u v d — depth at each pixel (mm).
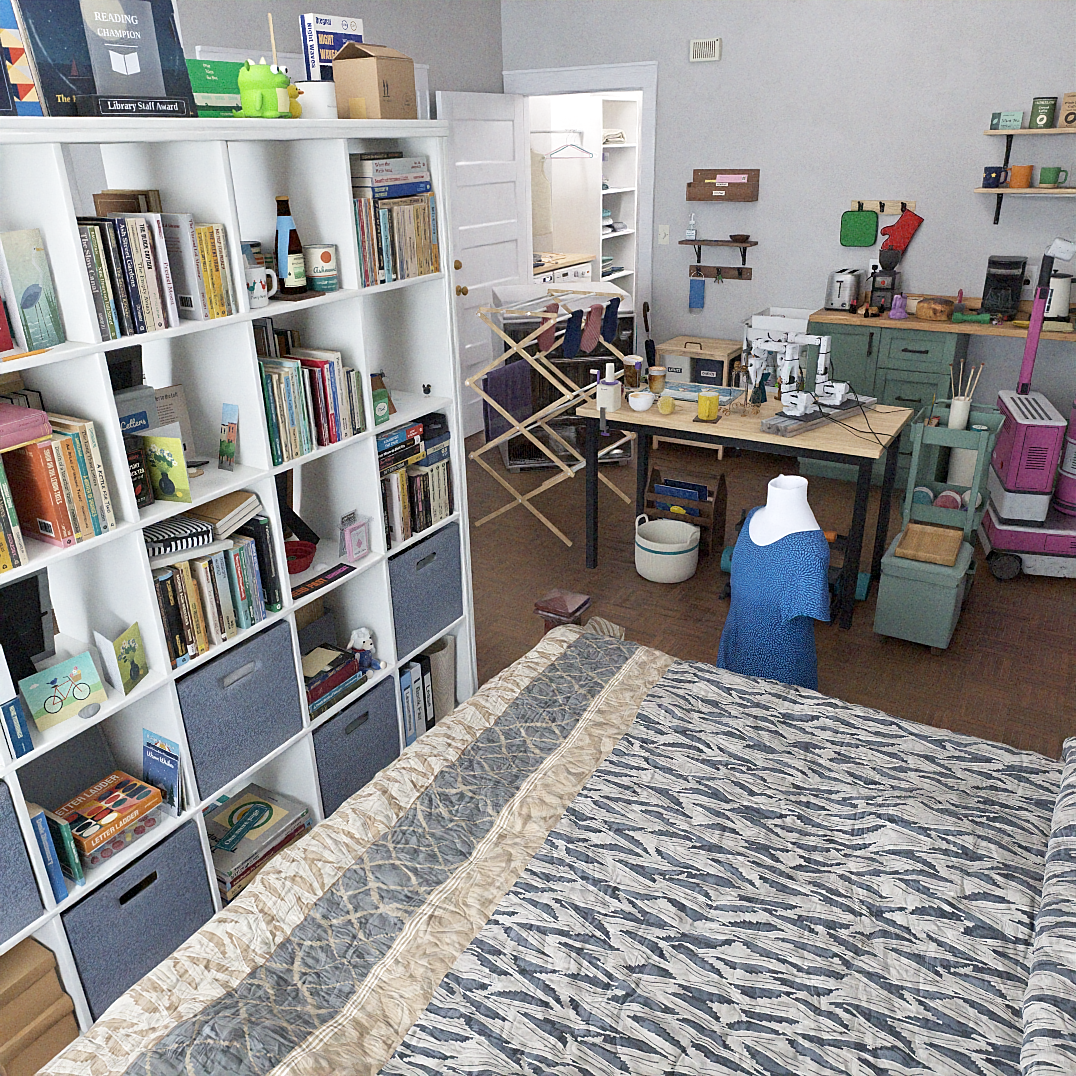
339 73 2187
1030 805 1645
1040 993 1208
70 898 1823
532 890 1499
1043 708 3010
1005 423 3836
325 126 1993
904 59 4565
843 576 3609
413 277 2364
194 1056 1170
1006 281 4398
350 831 1621
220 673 2049
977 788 1701
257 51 4098
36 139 1478
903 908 1421
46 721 1756
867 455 3209
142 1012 1298
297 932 1424
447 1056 1230
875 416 3566
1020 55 4314
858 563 3414
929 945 1364
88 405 1720
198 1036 1203
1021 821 1597
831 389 3576
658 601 3765
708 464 5322
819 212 5028
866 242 4922
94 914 1882
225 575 2016
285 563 2156
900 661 3297
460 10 5263
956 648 3371
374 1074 1200
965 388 4954
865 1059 1213
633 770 1775
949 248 4756
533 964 1362
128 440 1800
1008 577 3855
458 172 5294
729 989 1316
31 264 1575
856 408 3576
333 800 2493
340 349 2284
